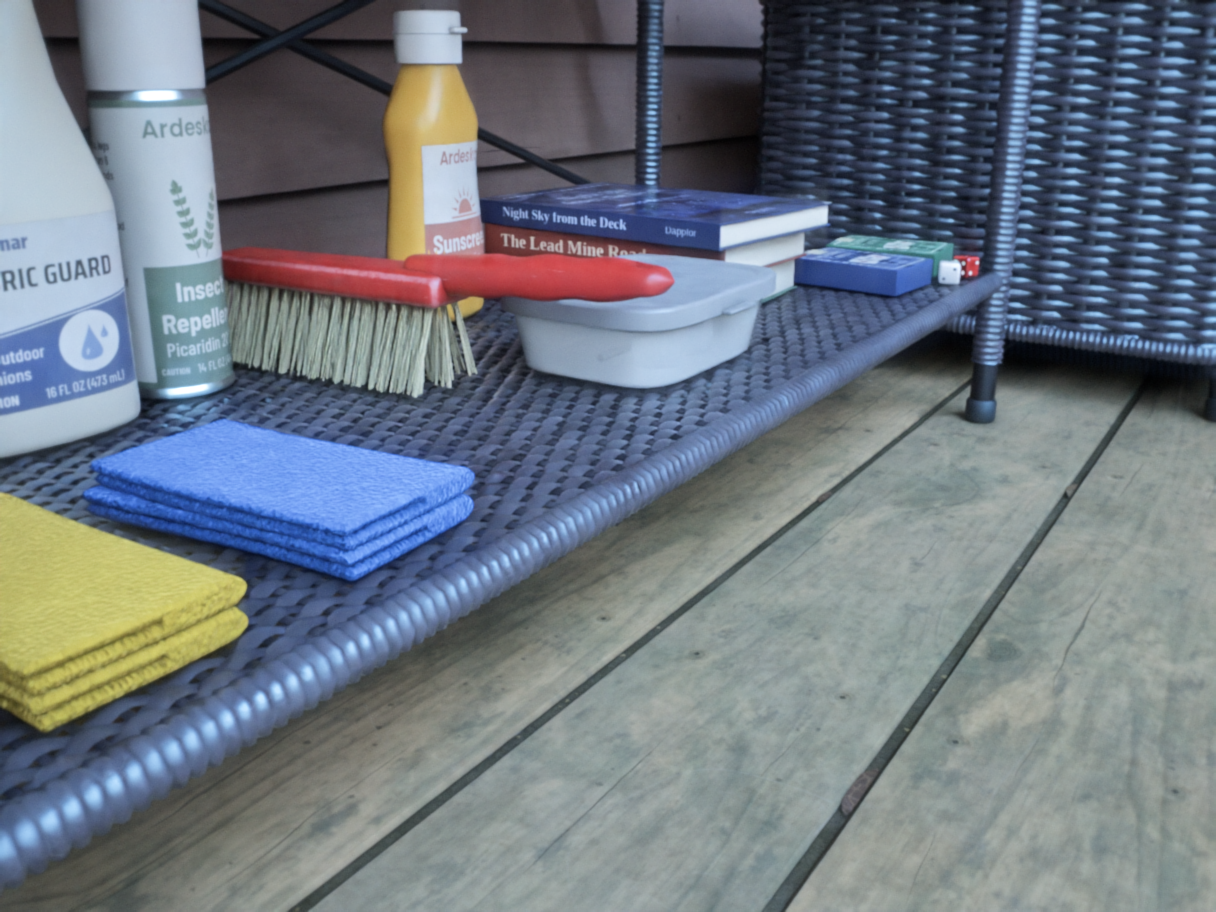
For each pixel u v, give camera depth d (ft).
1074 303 3.289
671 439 1.742
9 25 1.494
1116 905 1.364
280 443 1.461
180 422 1.784
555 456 1.644
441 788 1.594
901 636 2.011
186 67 1.754
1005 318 3.095
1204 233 3.067
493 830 1.500
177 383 1.873
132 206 1.773
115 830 1.489
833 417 3.232
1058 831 1.499
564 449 1.660
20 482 1.546
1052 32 3.128
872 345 2.278
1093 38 3.074
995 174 2.975
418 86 2.253
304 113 2.637
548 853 1.457
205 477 1.339
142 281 1.812
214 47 2.420
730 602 2.135
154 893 1.376
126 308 1.708
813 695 1.824
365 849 1.471
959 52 3.271
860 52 3.437
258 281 2.026
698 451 1.678
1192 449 2.987
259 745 1.681
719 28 4.185
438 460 1.623
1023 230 3.316
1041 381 3.607
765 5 3.587
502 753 1.688
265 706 1.024
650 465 1.590
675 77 4.030
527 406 1.880
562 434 1.749
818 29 3.481
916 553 2.348
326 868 1.426
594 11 3.512
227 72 2.189
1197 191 3.038
